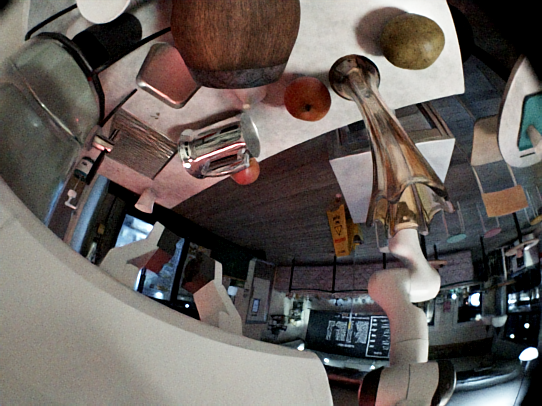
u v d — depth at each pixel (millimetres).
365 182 540
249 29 89
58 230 925
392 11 68
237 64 122
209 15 75
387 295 396
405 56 93
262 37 97
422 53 73
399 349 273
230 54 110
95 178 1414
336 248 2193
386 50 106
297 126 307
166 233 85
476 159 459
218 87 150
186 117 324
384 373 221
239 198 2522
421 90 149
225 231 3984
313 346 6680
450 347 2734
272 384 55
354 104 230
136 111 308
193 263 101
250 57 116
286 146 362
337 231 2196
